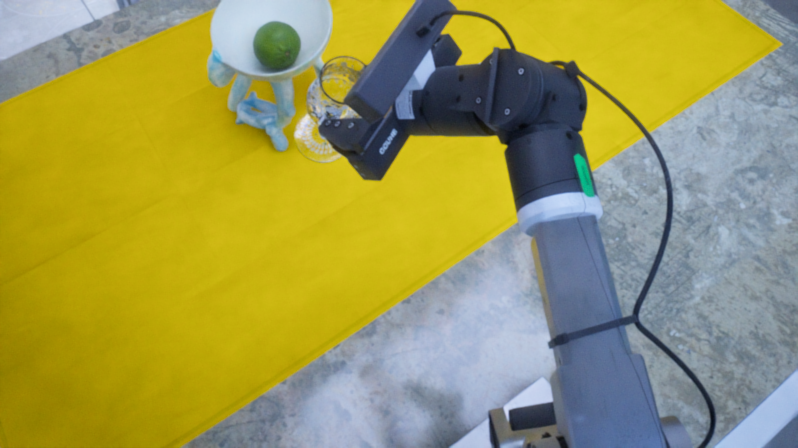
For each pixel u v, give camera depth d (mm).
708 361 933
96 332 970
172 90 1246
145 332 970
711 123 1182
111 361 944
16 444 874
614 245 1043
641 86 1234
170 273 1025
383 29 1333
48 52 1311
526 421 733
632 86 1234
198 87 1249
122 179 1130
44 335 967
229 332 969
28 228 1075
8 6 2735
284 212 1086
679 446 473
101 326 976
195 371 935
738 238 1047
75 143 1176
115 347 956
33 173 1139
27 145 1175
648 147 1152
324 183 1117
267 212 1086
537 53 1287
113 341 962
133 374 933
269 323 976
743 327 961
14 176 1136
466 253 1037
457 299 994
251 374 932
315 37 1108
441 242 1049
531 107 564
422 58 640
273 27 1061
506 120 566
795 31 1313
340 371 934
